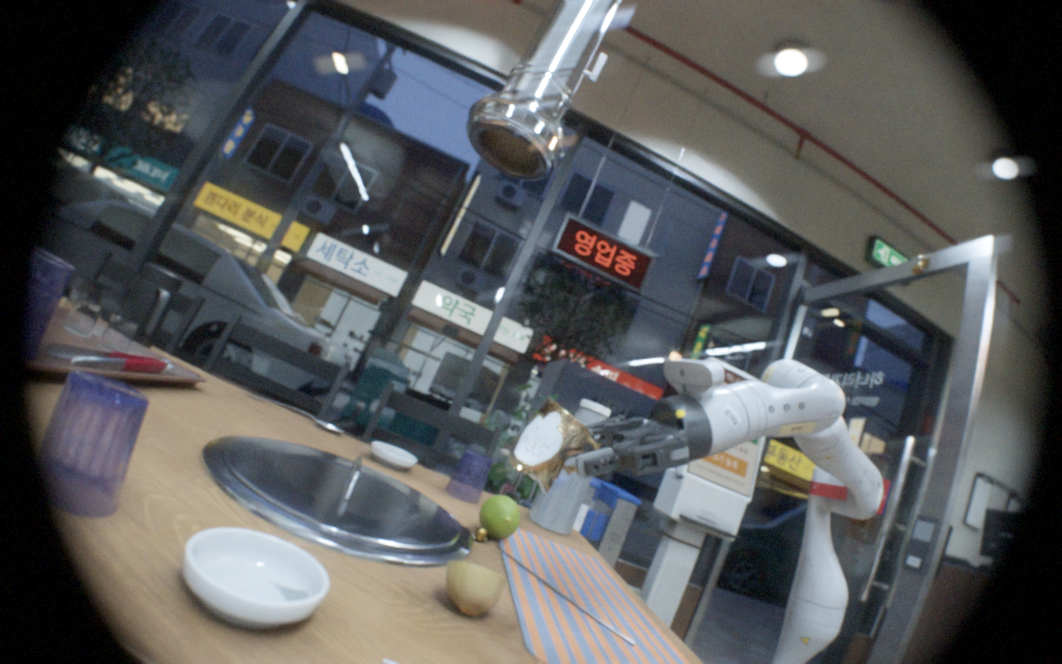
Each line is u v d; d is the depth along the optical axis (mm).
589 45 655
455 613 372
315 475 537
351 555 395
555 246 1936
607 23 687
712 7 1752
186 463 414
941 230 2186
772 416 496
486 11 2073
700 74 2120
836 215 2357
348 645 264
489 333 1937
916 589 1125
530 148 641
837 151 2181
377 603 333
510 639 364
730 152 2255
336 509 456
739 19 1751
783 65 1815
